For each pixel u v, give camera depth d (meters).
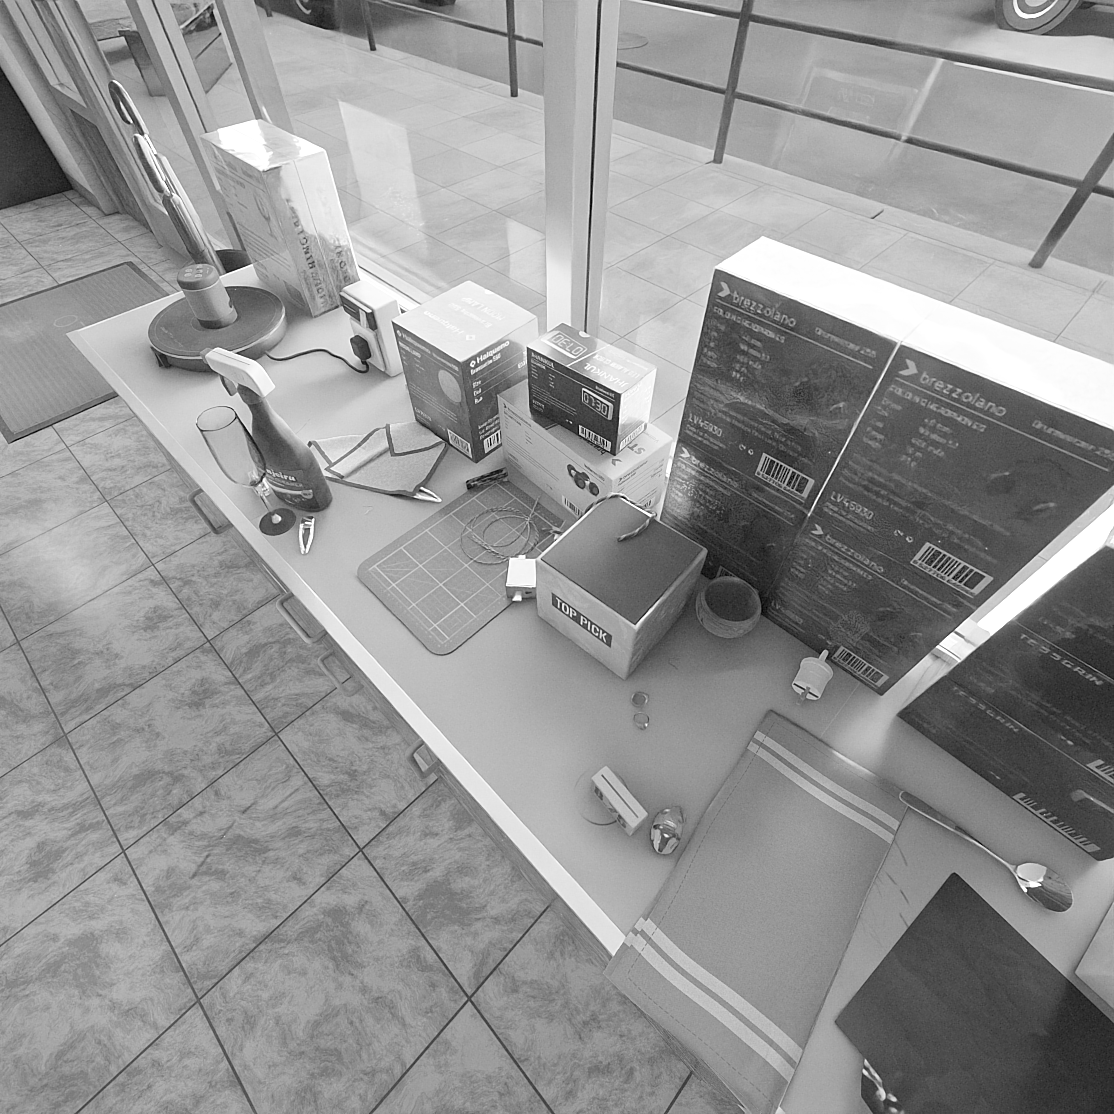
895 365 0.505
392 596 0.856
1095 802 0.604
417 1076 0.948
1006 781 0.675
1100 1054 0.546
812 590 0.737
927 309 0.524
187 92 1.640
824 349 0.542
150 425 1.092
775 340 0.571
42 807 1.200
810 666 0.751
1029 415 0.456
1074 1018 0.562
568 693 0.766
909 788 0.693
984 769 0.690
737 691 0.768
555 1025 0.987
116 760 1.259
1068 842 0.657
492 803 0.683
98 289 2.445
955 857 0.648
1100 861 0.645
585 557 0.728
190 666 1.394
